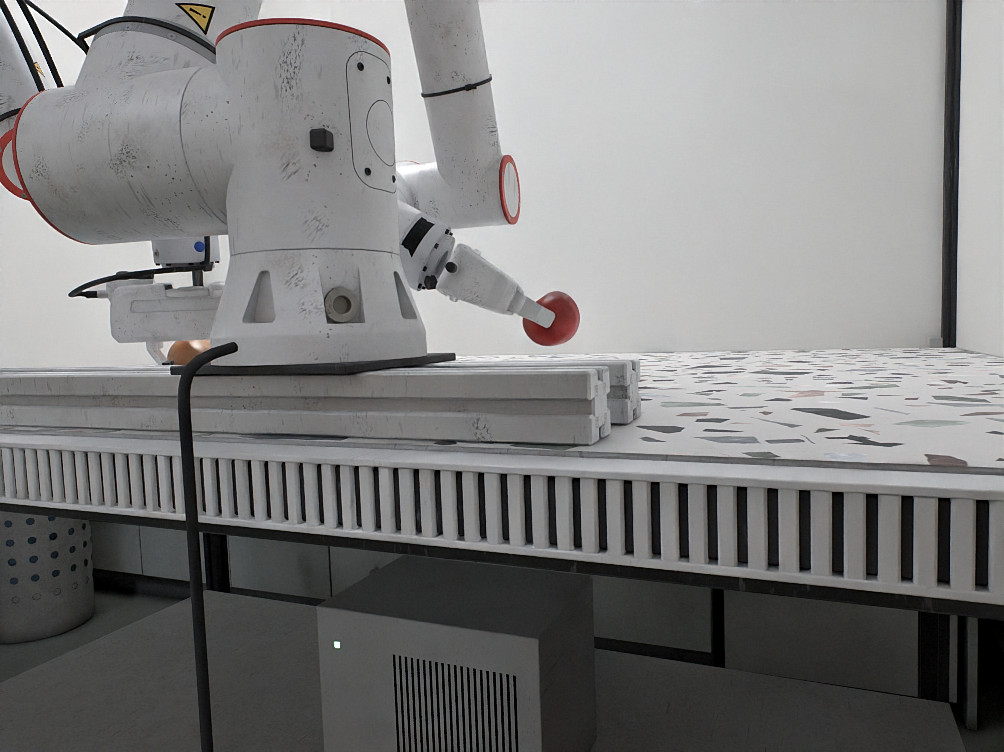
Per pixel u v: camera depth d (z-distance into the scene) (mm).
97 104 486
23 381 553
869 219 1305
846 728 1204
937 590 280
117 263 1733
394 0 1648
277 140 444
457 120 769
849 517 291
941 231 1263
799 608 1713
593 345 1530
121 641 1653
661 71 1427
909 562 287
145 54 505
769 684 1355
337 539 444
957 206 1233
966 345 1166
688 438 393
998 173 964
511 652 962
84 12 1659
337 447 423
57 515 547
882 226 1298
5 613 2214
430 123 791
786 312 1373
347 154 456
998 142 964
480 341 1635
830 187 1326
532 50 1528
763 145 1364
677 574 362
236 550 2341
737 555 313
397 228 504
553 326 753
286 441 442
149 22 513
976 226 1094
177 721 1300
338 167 453
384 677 1049
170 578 2467
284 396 454
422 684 1023
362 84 462
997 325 968
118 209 502
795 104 1337
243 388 467
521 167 1560
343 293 454
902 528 287
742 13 1360
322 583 2219
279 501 409
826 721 1226
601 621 1879
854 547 291
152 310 921
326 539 448
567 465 345
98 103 486
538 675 949
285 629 1684
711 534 317
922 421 425
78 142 485
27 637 2233
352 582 2175
